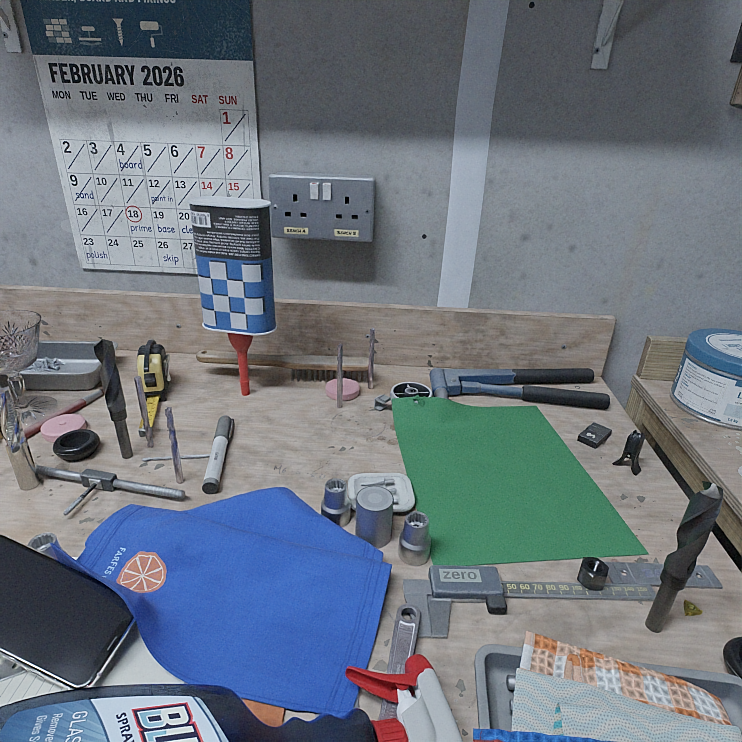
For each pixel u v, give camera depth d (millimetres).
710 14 633
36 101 731
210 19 668
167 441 652
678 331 819
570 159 717
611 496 584
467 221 764
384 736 314
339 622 427
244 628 423
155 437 659
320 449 647
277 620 429
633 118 690
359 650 409
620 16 641
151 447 639
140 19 673
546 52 663
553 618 443
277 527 509
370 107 705
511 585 467
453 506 560
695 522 385
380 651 412
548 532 530
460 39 663
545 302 812
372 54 677
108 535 490
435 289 815
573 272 788
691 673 380
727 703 377
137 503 552
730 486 605
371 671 363
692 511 377
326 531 498
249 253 637
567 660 379
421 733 320
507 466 625
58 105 727
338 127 719
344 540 492
